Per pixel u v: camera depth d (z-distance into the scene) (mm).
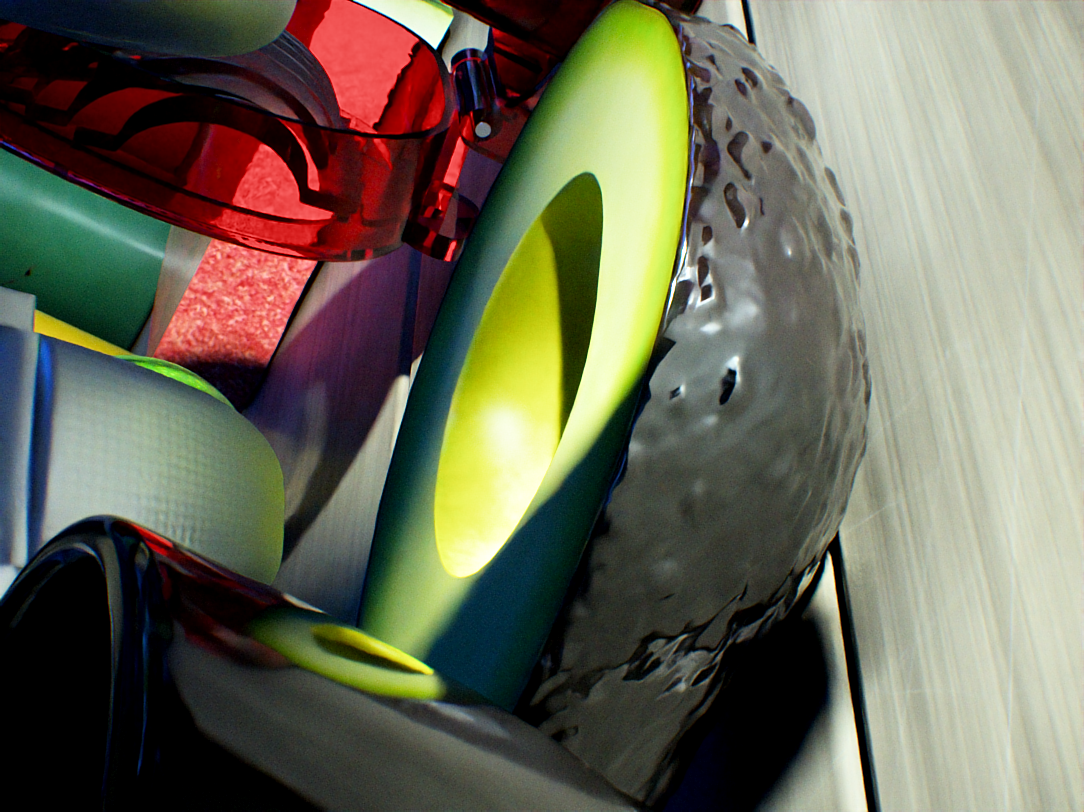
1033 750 154
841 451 181
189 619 80
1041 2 205
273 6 194
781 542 177
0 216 746
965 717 165
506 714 96
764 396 171
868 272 217
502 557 183
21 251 752
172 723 71
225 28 191
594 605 166
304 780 73
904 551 186
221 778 70
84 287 761
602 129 197
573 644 167
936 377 194
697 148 173
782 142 183
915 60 228
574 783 89
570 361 213
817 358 176
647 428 165
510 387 214
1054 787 150
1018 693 159
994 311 189
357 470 381
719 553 171
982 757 160
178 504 168
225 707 74
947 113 215
